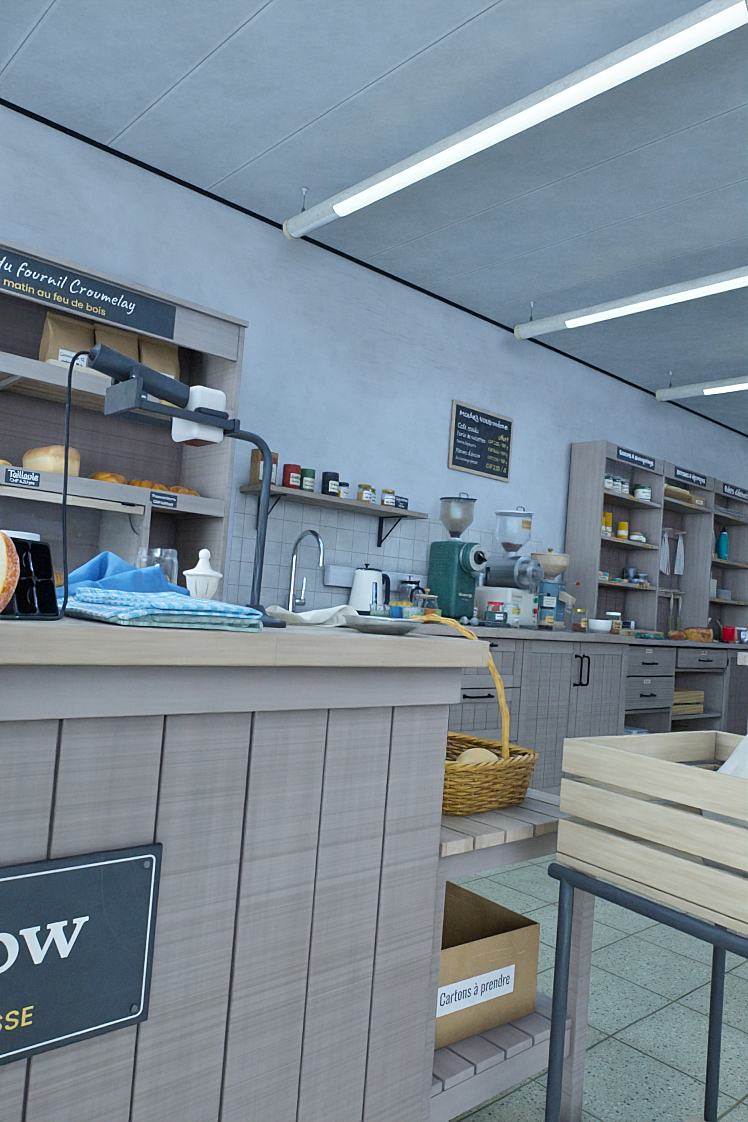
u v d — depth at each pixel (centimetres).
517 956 153.4
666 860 107.6
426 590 368.8
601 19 214.3
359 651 106.3
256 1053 103.5
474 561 386.5
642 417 550.2
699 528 572.8
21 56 247.5
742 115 249.7
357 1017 115.0
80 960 87.1
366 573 355.7
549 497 481.3
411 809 121.5
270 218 341.2
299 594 359.0
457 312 425.2
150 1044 93.8
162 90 259.1
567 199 307.5
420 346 407.3
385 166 294.1
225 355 289.2
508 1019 152.0
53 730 85.7
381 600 358.0
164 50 239.8
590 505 478.2
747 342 444.6
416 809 122.2
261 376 344.1
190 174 310.1
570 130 264.0
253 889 102.8
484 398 440.7
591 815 118.0
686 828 105.7
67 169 287.9
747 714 574.1
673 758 138.2
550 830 145.1
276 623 114.1
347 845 113.3
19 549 92.9
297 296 356.0
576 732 397.9
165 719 94.8
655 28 216.1
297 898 107.5
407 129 270.3
